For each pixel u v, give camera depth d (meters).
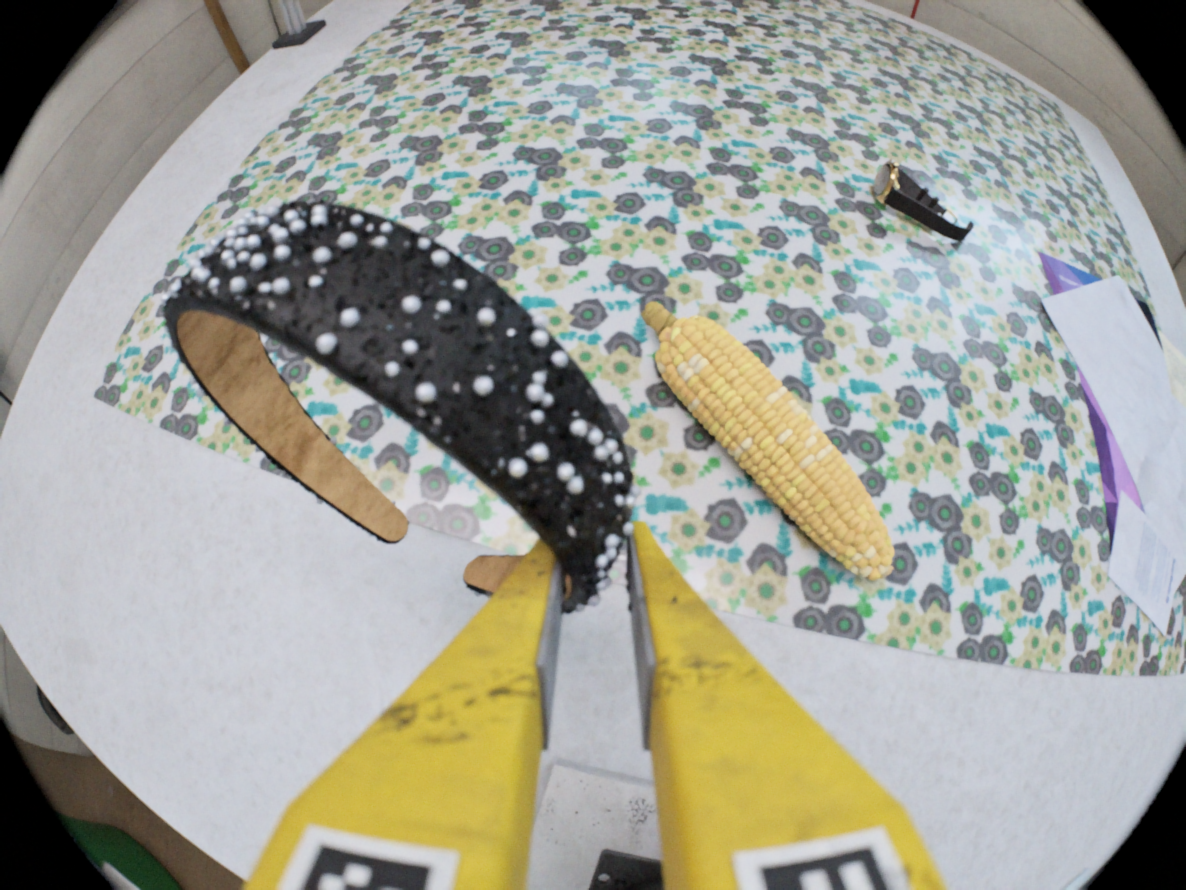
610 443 0.108
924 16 0.703
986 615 0.273
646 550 0.123
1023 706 0.250
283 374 0.331
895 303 0.358
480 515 0.297
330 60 0.504
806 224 0.385
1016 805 0.223
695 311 0.350
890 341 0.345
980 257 0.384
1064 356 0.348
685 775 0.055
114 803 0.753
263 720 0.249
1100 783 0.215
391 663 0.266
